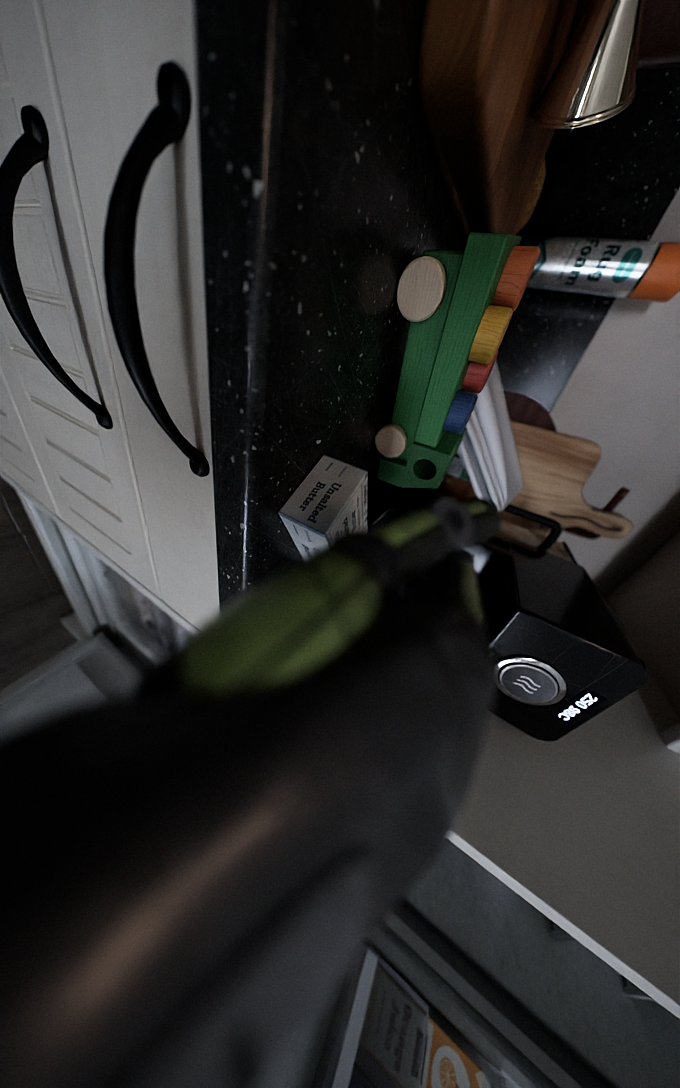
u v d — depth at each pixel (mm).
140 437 217
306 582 51
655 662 423
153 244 140
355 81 100
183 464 202
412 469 283
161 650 795
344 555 59
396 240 167
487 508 91
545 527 560
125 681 722
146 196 131
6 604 760
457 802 54
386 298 186
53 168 154
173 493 225
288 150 90
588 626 234
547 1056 398
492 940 497
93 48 116
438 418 235
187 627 328
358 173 119
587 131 374
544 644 236
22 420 339
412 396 245
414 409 252
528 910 538
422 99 128
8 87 148
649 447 475
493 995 468
